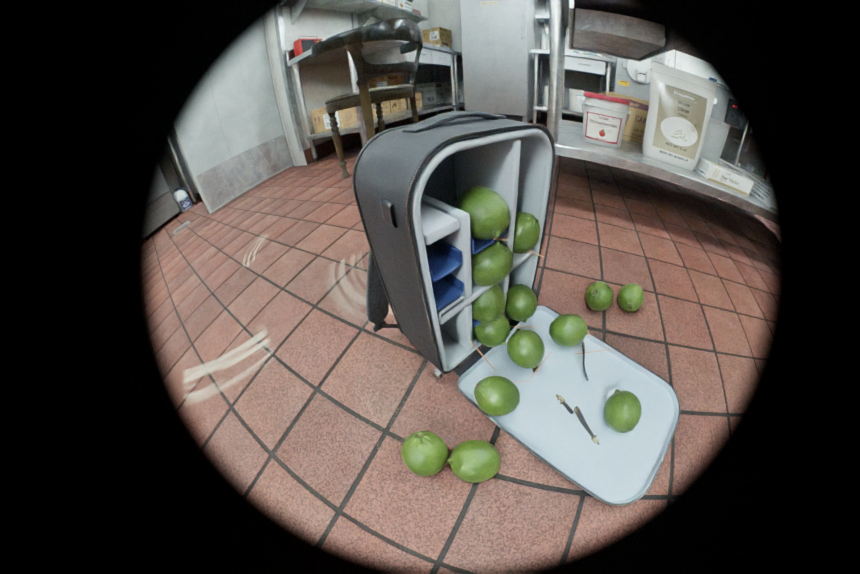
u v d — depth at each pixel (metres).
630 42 0.616
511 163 0.265
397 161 0.197
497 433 0.317
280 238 0.788
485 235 0.281
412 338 0.395
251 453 0.246
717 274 0.532
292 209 0.990
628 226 0.749
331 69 1.524
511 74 2.063
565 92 2.507
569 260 0.619
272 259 0.685
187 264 0.706
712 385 0.293
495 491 0.244
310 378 0.383
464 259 0.281
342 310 0.517
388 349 0.440
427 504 0.231
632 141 0.904
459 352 0.413
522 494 0.237
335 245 0.721
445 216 0.247
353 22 1.434
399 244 0.233
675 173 0.559
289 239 0.775
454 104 2.433
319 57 1.210
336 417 0.329
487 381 0.323
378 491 0.241
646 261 0.605
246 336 0.444
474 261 0.311
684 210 0.872
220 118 0.988
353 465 0.269
